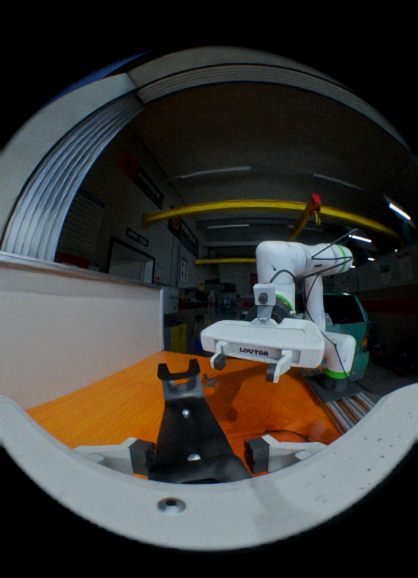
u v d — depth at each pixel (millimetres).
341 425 198
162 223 2752
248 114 926
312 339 155
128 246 1863
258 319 236
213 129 1343
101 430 245
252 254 8309
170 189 2873
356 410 213
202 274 5974
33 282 257
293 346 156
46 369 272
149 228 2337
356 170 1099
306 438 232
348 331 1043
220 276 10853
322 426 254
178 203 3395
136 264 2589
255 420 384
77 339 458
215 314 6131
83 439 171
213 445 60
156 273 2684
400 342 965
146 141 1469
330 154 1143
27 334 220
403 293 1007
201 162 2215
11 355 130
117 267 2728
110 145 932
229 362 980
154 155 1882
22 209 163
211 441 64
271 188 2831
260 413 420
